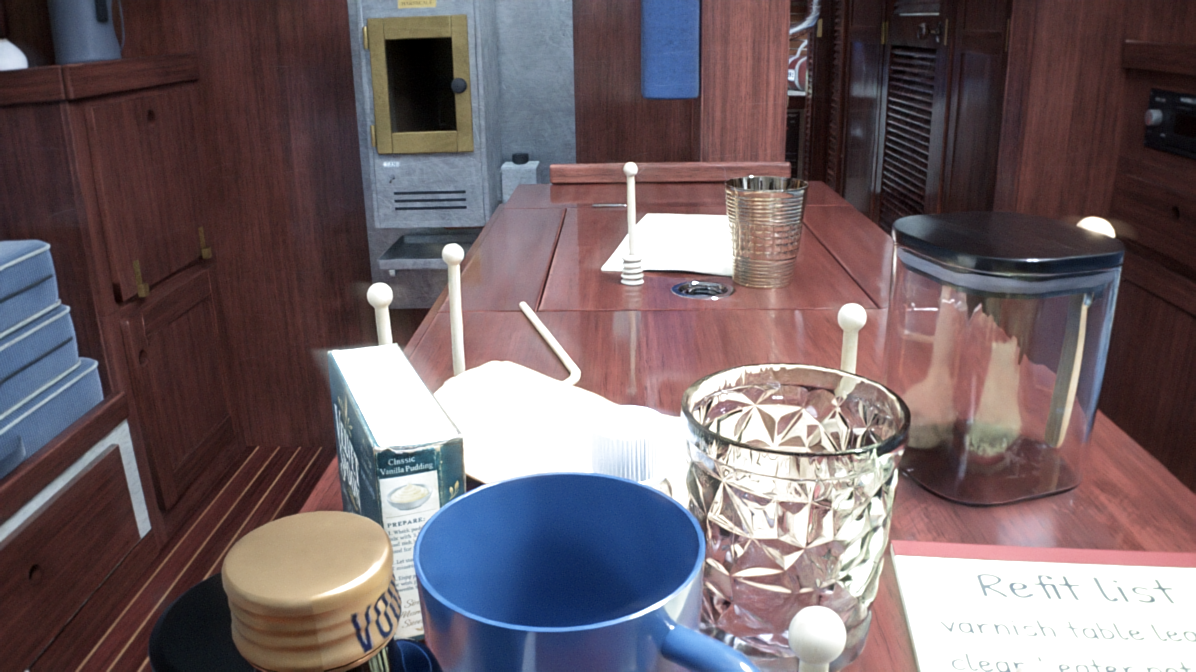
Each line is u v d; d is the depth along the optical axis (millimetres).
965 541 407
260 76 1895
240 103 1915
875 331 688
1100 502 434
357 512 372
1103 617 340
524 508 290
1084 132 1864
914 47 2568
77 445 1456
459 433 333
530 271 874
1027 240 421
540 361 643
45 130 1458
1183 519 414
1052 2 1778
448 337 696
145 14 1856
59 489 1413
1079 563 376
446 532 271
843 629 187
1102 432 509
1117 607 345
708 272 848
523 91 1872
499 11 1819
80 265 1538
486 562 288
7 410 1343
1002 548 390
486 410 490
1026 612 347
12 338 1344
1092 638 328
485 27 1660
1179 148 1637
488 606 293
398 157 1690
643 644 222
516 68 1857
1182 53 1585
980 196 2093
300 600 148
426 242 1976
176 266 1802
